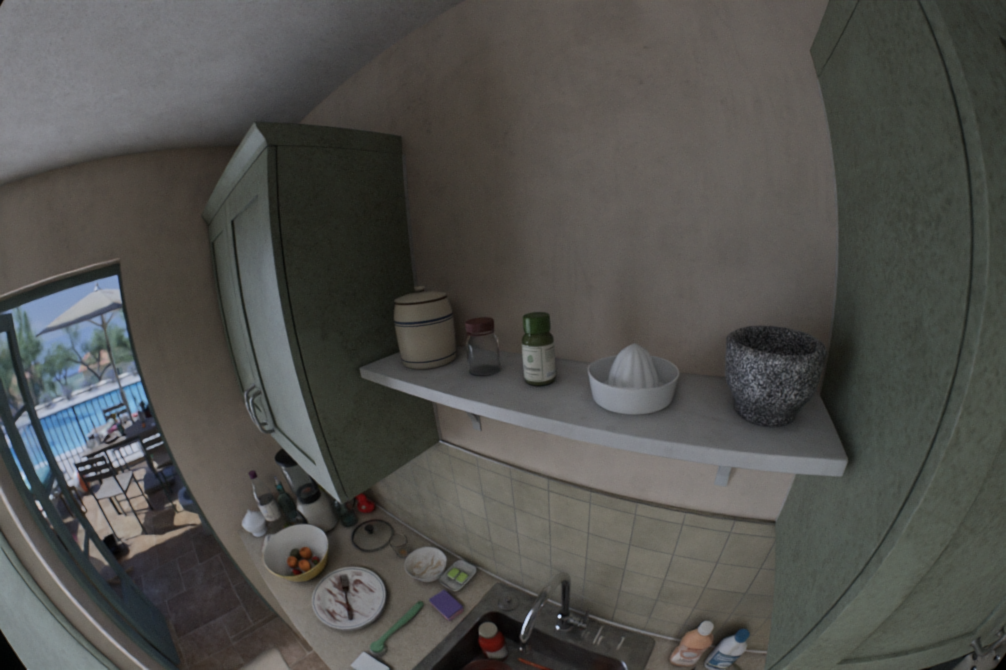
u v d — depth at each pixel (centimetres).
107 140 43.4
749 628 45.8
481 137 59.2
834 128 25.4
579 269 55.2
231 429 104.6
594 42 42.9
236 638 94.0
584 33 43.1
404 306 58.3
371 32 57.8
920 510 8.5
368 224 64.7
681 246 45.2
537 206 56.6
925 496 8.3
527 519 75.7
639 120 43.5
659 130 42.3
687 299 46.5
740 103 34.5
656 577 58.4
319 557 92.9
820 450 24.0
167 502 188.3
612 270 52.1
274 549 86.4
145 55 27.5
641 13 37.1
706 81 36.1
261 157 46.4
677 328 48.3
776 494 42.4
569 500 66.8
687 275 45.7
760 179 36.2
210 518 89.7
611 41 41.4
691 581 53.5
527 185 56.6
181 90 47.4
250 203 55.1
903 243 14.9
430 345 59.4
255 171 49.2
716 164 39.2
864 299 23.5
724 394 39.9
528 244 59.4
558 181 53.4
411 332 58.5
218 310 101.1
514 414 43.4
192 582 119.4
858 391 23.2
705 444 30.6
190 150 81.1
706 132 38.6
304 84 73.1
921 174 10.6
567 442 64.7
